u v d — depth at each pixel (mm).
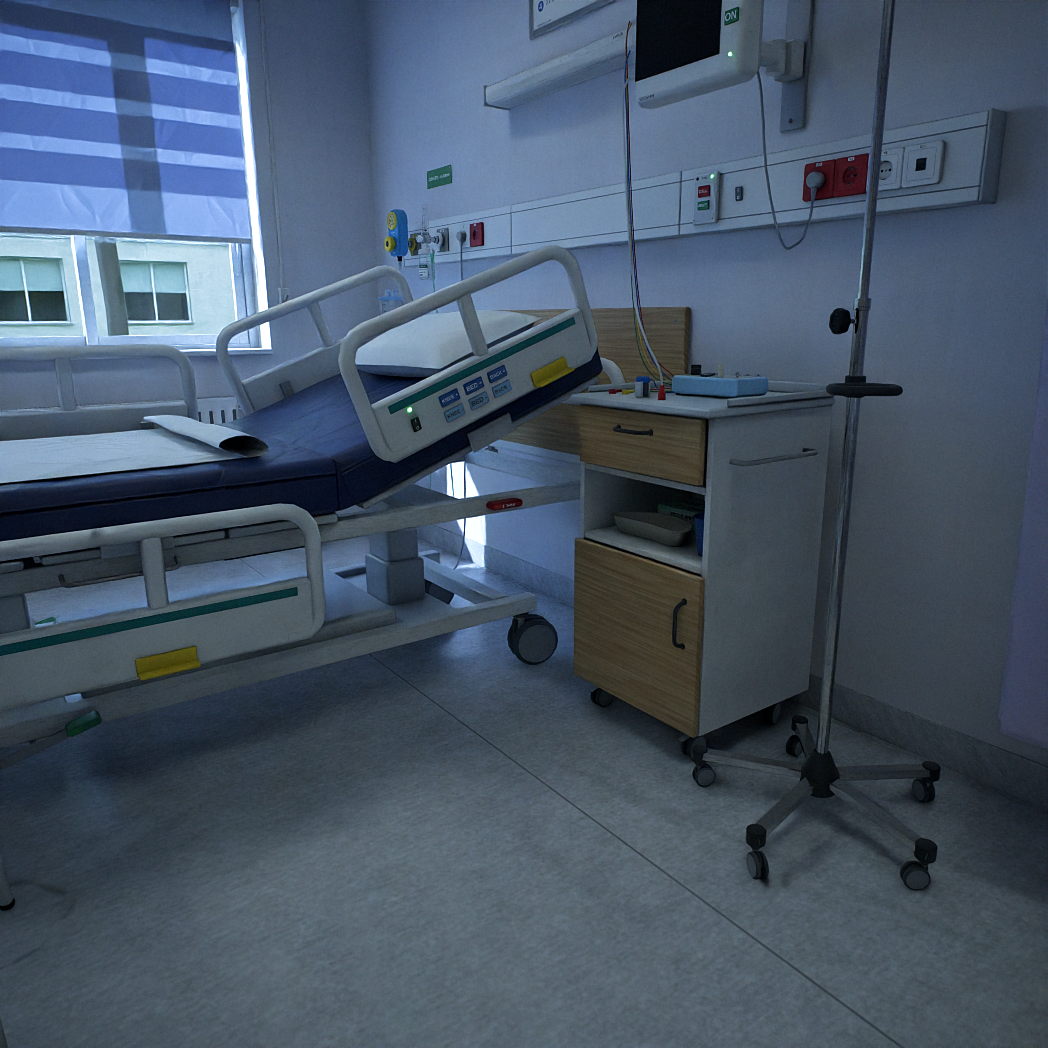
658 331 2481
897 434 1934
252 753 2034
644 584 1967
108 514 1650
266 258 3649
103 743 2087
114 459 1879
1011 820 1746
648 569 1948
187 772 1950
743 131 2155
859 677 2116
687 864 1612
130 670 1674
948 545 1874
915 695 1996
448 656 2612
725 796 1840
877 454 1983
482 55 3025
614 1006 1280
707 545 1810
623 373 2633
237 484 1787
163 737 2115
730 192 2145
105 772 1952
